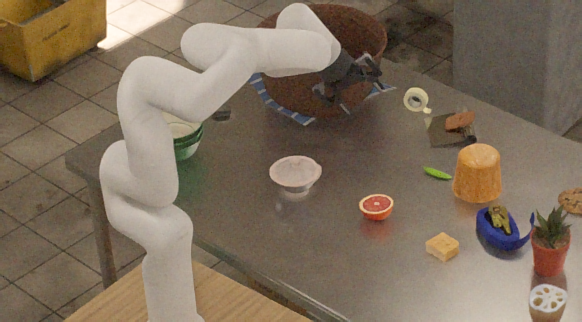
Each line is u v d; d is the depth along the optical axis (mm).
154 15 5543
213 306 2929
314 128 3414
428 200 3169
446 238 3024
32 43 5022
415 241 3056
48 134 4913
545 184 3198
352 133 3391
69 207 4572
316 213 3149
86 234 4456
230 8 5560
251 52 2563
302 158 3230
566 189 3179
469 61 4686
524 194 3171
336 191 3210
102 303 2951
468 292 2915
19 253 4393
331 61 2898
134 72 2547
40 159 4794
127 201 2712
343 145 3353
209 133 3416
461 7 4592
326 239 3075
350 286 2947
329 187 3224
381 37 3457
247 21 5473
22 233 4474
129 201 2710
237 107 3501
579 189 3155
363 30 3536
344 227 3105
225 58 2523
